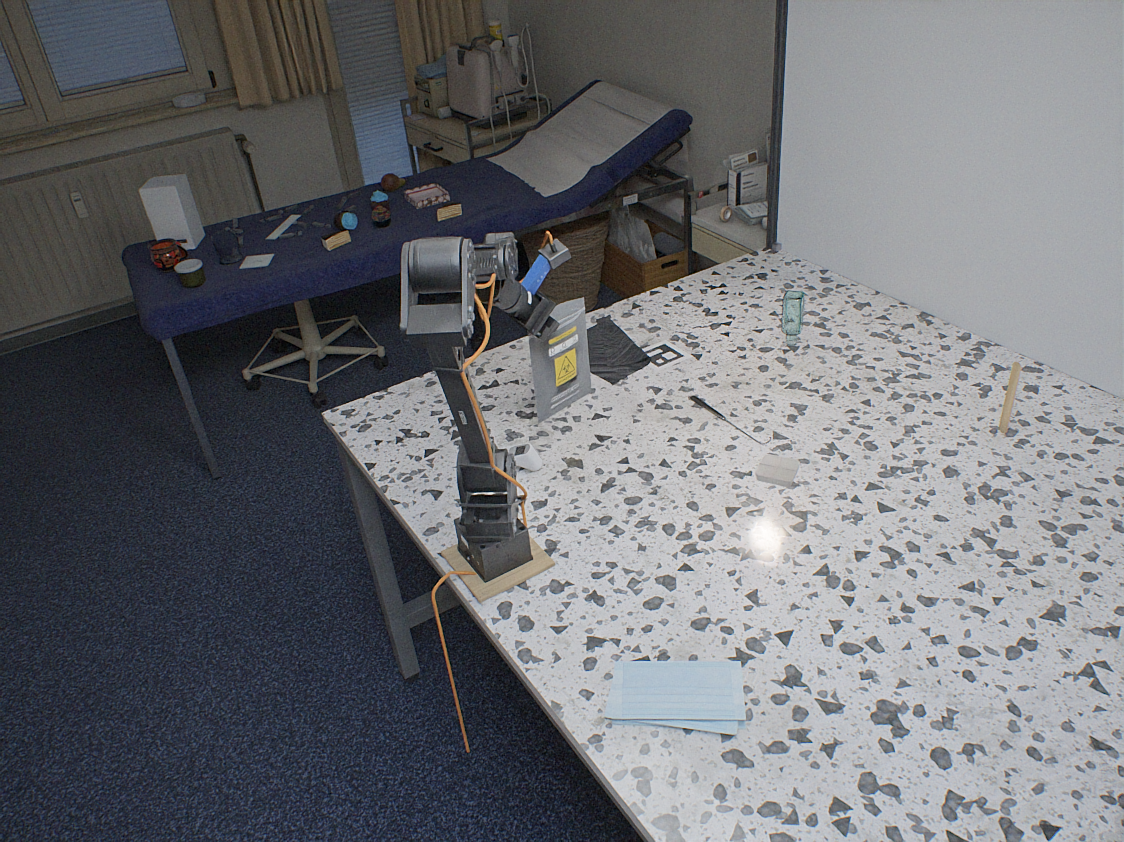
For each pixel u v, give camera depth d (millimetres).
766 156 3082
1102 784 1082
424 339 1119
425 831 1994
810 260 2309
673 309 2163
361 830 2008
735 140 3463
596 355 2013
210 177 4090
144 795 2126
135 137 3975
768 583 1403
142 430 3451
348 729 2236
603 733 1203
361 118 4551
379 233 3150
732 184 3003
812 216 2246
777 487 1590
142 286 2963
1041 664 1234
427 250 1124
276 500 3022
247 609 2610
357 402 1937
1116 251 1626
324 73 4103
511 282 1564
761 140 3339
